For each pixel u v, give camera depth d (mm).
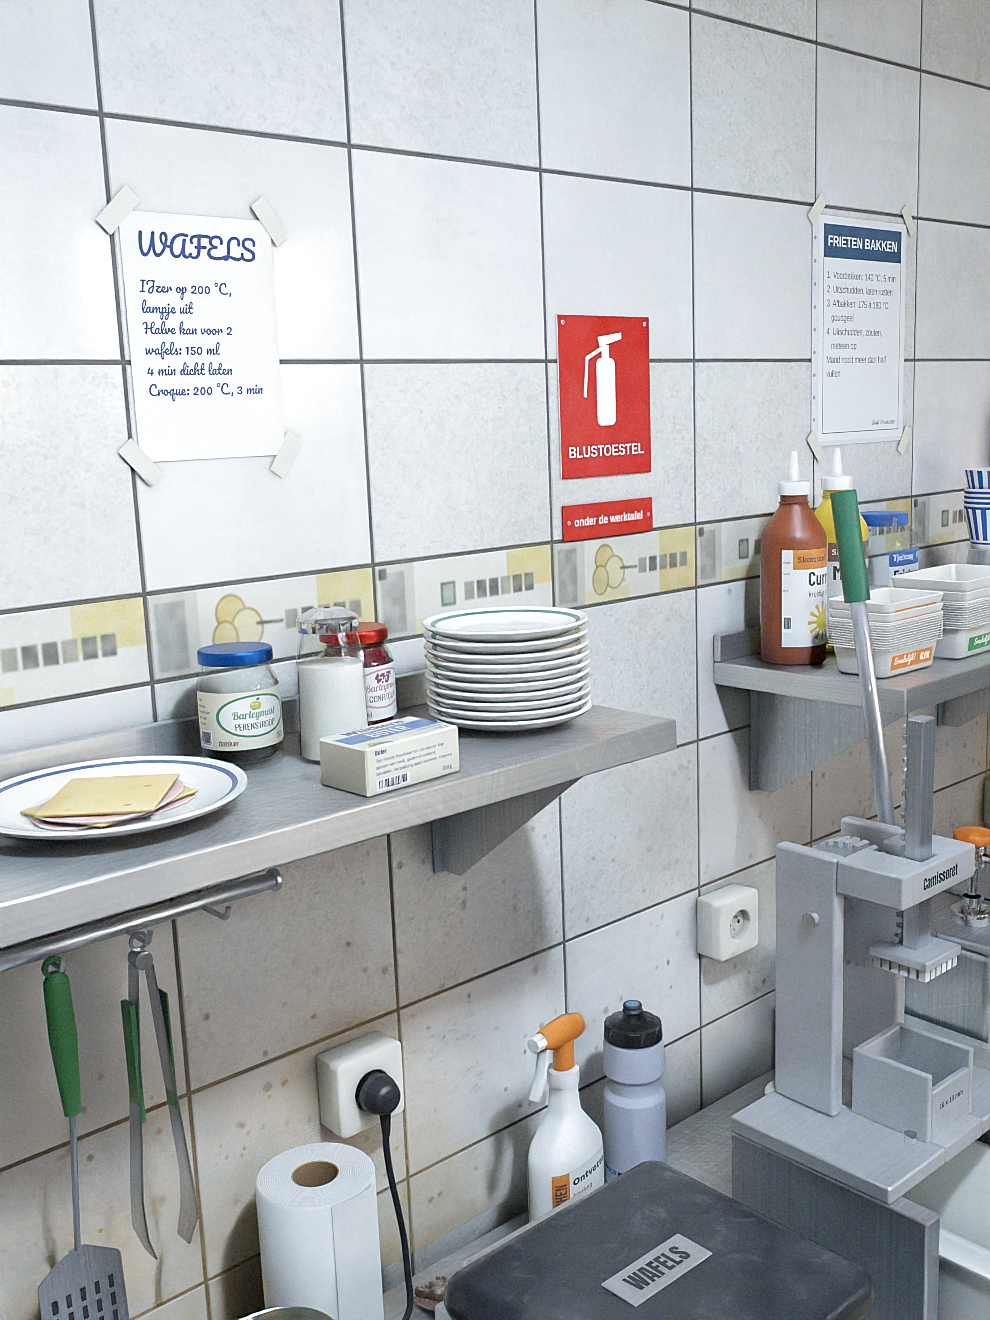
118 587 1143
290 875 1299
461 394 1373
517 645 1186
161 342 1142
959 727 2147
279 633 1258
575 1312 1087
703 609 1677
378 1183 1422
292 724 1265
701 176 1580
